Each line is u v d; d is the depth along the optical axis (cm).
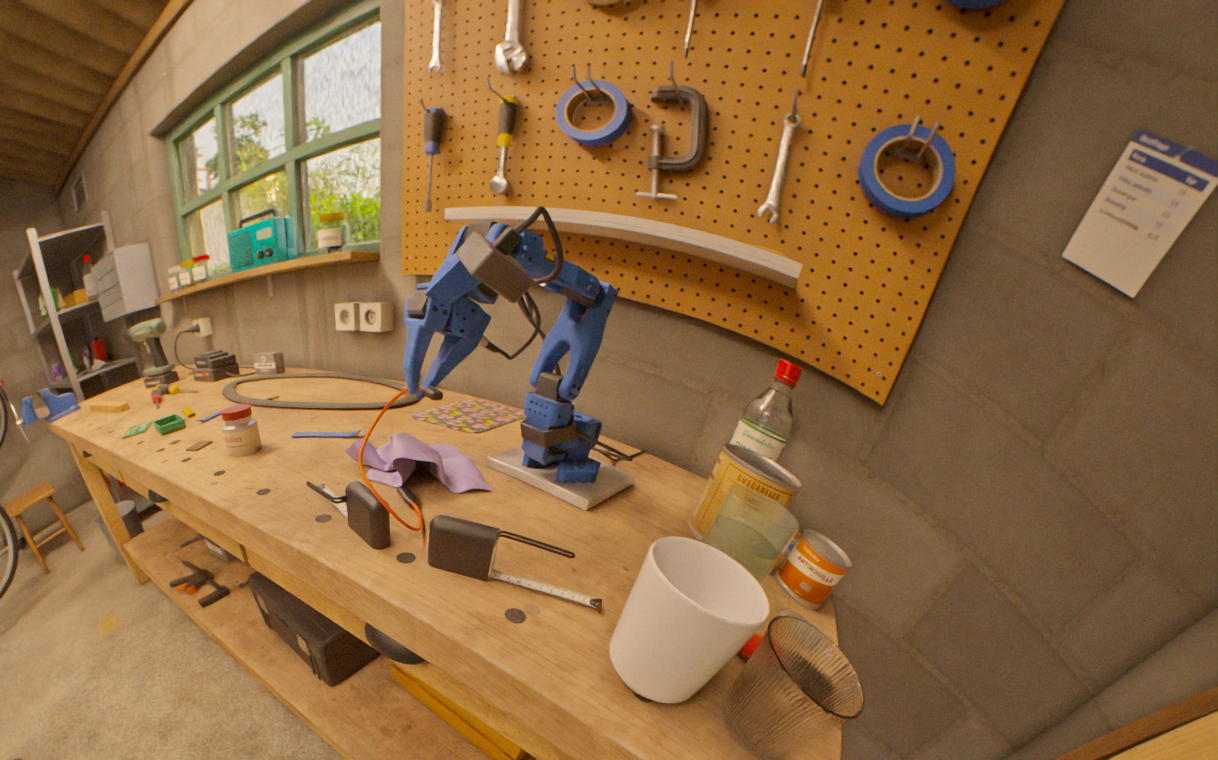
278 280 79.3
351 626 53.4
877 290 17.3
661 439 58.0
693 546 24.3
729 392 44.6
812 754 24.7
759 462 37.1
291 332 91.2
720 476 36.8
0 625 161.1
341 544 38.3
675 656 22.8
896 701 48.6
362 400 71.9
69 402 98.3
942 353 16.1
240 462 52.4
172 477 50.8
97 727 126.5
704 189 22.6
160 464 54.7
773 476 36.8
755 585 21.8
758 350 36.9
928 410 22.5
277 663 113.6
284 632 111.8
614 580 36.2
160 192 68.4
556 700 27.7
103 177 65.7
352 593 36.8
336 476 48.1
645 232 29.0
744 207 21.4
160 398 83.9
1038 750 22.3
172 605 165.2
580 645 30.8
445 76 22.0
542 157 30.3
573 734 28.5
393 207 50.8
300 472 49.2
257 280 82.4
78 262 119.8
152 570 142.2
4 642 153.2
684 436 54.8
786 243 21.6
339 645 98.5
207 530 67.6
